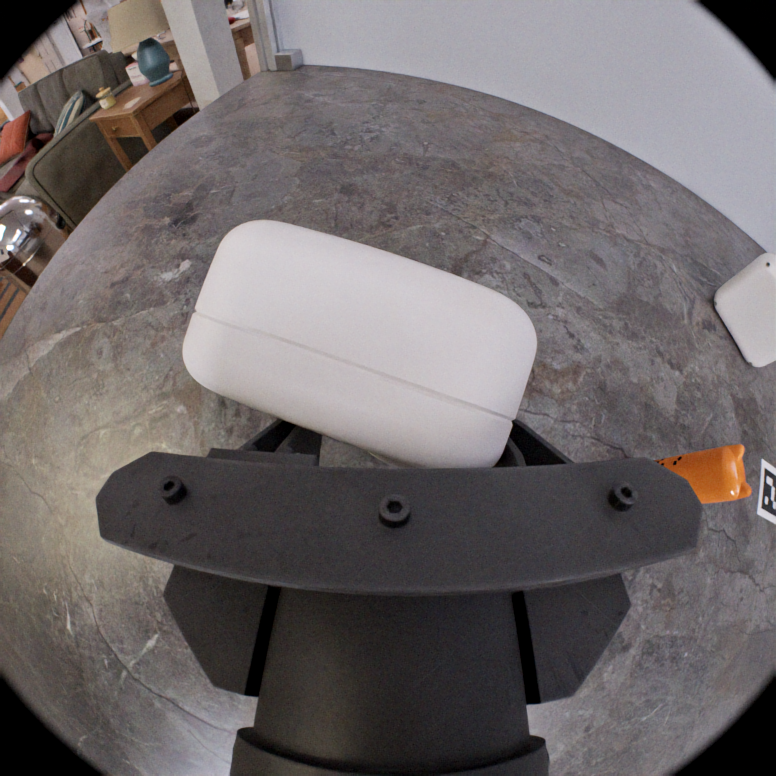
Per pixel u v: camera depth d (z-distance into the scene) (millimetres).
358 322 74
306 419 76
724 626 157
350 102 377
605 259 285
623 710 142
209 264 268
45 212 717
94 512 189
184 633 50
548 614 55
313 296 74
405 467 87
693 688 138
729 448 123
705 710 124
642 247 298
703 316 270
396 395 74
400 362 74
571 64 302
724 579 175
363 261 75
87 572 171
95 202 1199
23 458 196
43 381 223
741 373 248
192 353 76
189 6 604
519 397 82
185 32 718
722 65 170
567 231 295
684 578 180
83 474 198
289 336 74
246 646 51
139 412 219
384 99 382
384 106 373
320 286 74
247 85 416
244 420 221
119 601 167
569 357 245
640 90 281
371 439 76
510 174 323
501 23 288
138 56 759
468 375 74
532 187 317
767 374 250
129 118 885
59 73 846
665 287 279
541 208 305
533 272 272
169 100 976
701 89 220
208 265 267
